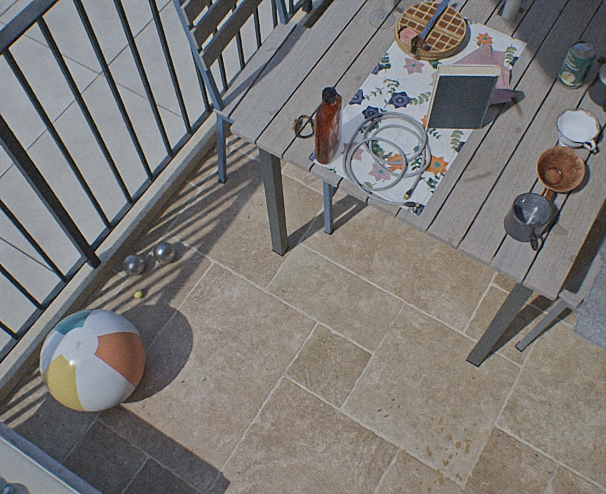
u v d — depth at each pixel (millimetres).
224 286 2279
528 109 1673
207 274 2300
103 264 2256
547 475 1990
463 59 1717
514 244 1508
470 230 1526
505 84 1700
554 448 2024
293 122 1668
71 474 1733
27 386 2137
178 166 2425
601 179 1579
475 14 1816
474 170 1597
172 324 2221
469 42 1771
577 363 2138
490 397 2095
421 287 2263
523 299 1639
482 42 1770
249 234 2365
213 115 2523
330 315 2225
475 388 2109
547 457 2013
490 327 1862
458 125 1634
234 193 2440
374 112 1676
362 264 2305
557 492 1968
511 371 2131
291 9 2613
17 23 1483
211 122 2508
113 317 1982
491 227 1528
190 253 2336
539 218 1518
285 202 2420
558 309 1820
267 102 1697
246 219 2392
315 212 2399
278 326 2211
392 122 1661
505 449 2025
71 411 2100
